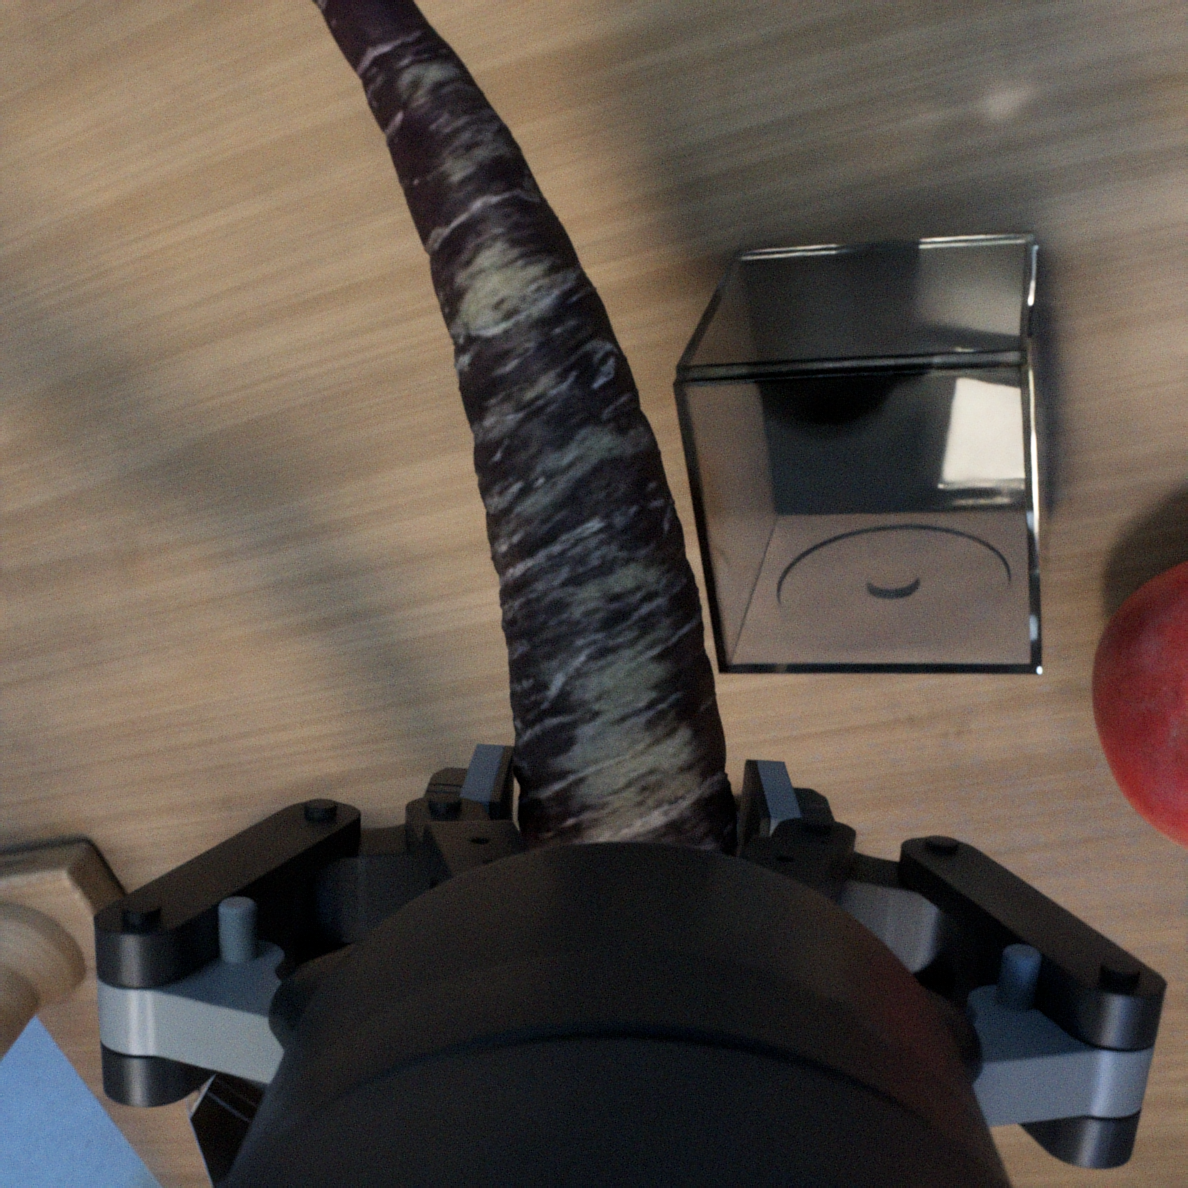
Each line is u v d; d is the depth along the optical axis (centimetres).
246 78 40.5
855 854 24.8
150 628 53.9
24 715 58.5
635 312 41.6
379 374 45.1
